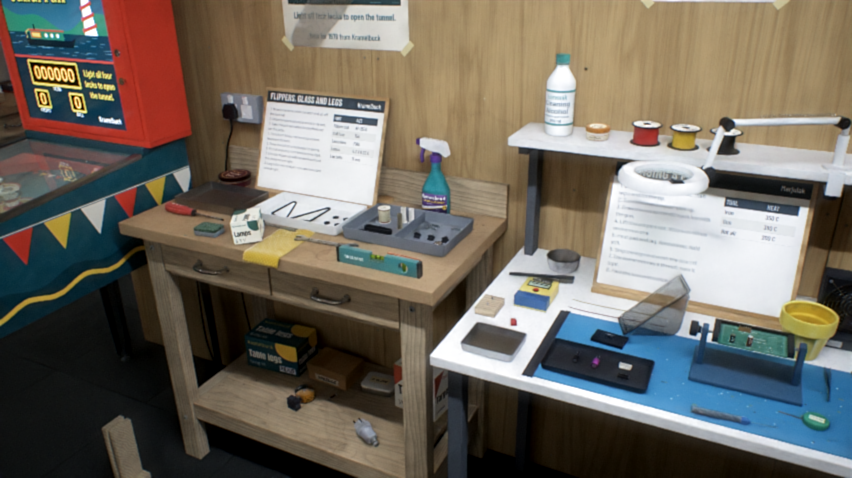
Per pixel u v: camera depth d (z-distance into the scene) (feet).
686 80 5.136
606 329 4.905
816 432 3.846
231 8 6.804
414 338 5.342
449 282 5.200
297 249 5.667
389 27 6.090
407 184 6.564
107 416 8.099
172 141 7.016
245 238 5.742
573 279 5.522
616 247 5.357
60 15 6.581
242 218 5.760
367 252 5.277
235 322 8.596
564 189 5.912
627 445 6.606
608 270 5.389
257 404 7.071
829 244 5.110
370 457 6.313
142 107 6.532
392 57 6.191
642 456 6.575
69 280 6.188
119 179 6.497
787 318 4.449
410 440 5.792
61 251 6.063
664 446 6.421
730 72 4.980
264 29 6.718
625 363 4.484
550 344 4.643
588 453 6.855
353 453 6.366
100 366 9.074
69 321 10.188
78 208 6.145
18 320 5.800
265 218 6.201
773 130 4.994
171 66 6.754
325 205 6.517
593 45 5.349
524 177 6.042
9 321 5.728
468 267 5.527
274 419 6.843
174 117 6.901
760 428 3.885
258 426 6.751
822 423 3.862
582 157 5.731
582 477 7.004
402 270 5.212
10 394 8.530
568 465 7.028
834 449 3.715
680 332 4.862
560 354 4.594
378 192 6.756
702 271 5.091
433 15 5.861
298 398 6.941
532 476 7.079
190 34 7.171
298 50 6.628
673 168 4.645
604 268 5.402
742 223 4.963
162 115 6.756
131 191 6.649
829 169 4.476
